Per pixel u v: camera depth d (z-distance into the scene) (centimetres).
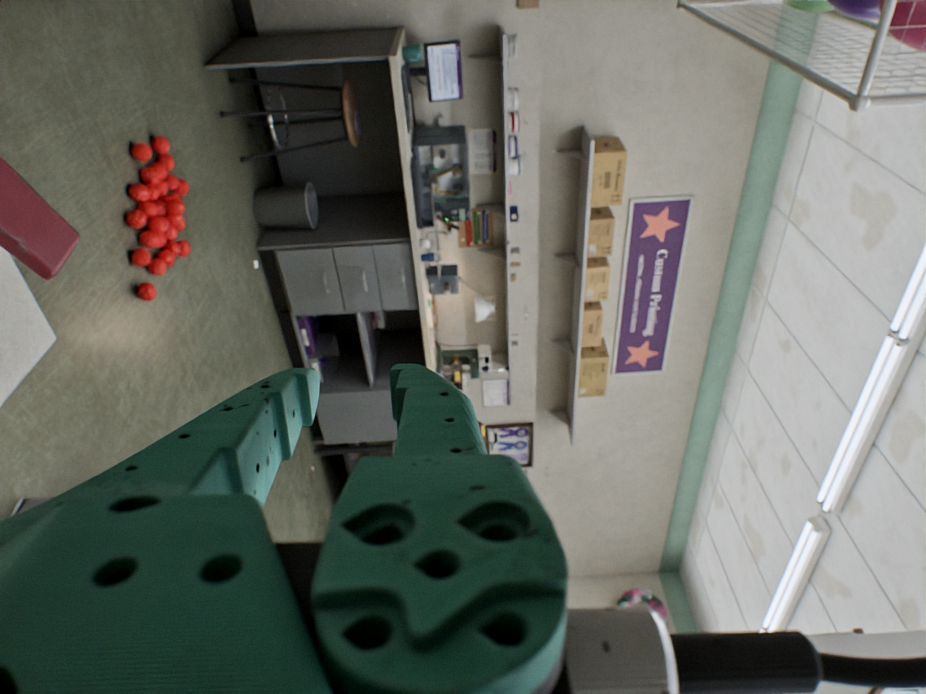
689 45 354.8
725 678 5.9
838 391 352.4
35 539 5.3
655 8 342.7
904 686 6.0
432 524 5.4
